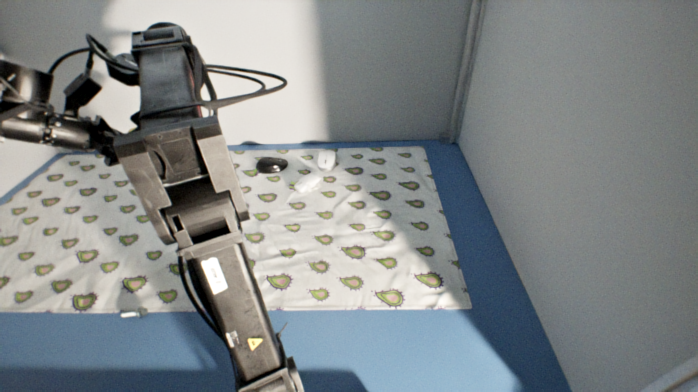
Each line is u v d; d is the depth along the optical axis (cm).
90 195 97.7
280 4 88.2
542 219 60.7
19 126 48.0
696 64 32.3
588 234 48.4
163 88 33.2
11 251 81.3
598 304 46.6
